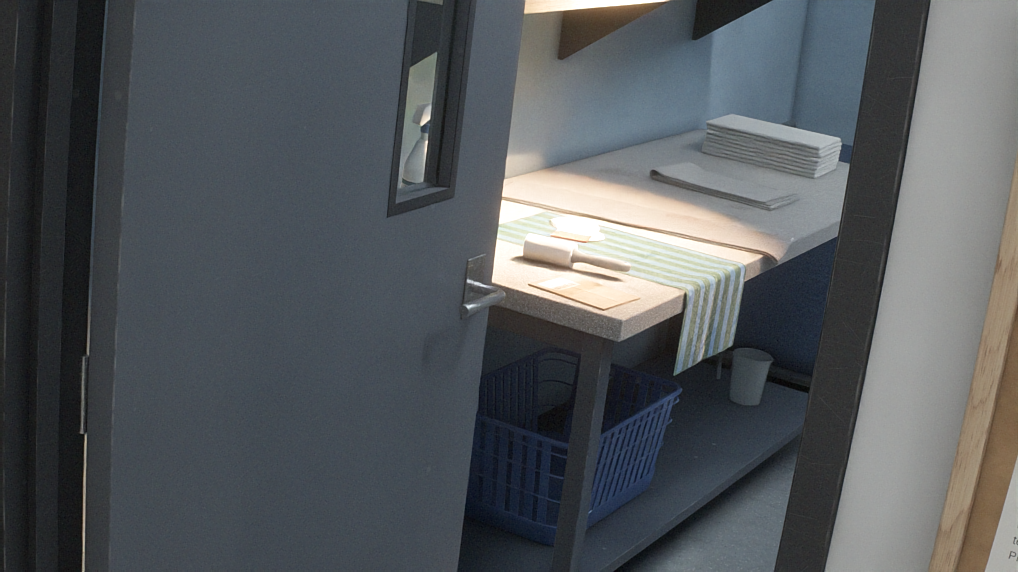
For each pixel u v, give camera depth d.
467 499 3.702
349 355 2.337
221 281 2.025
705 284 3.301
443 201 2.469
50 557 1.908
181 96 1.867
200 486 2.088
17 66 1.693
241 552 2.209
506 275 3.189
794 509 1.300
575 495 3.173
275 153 2.060
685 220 3.751
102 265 1.856
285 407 2.222
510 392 3.983
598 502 3.718
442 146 2.464
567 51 4.031
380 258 2.348
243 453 2.158
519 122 3.971
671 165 4.208
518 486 3.608
